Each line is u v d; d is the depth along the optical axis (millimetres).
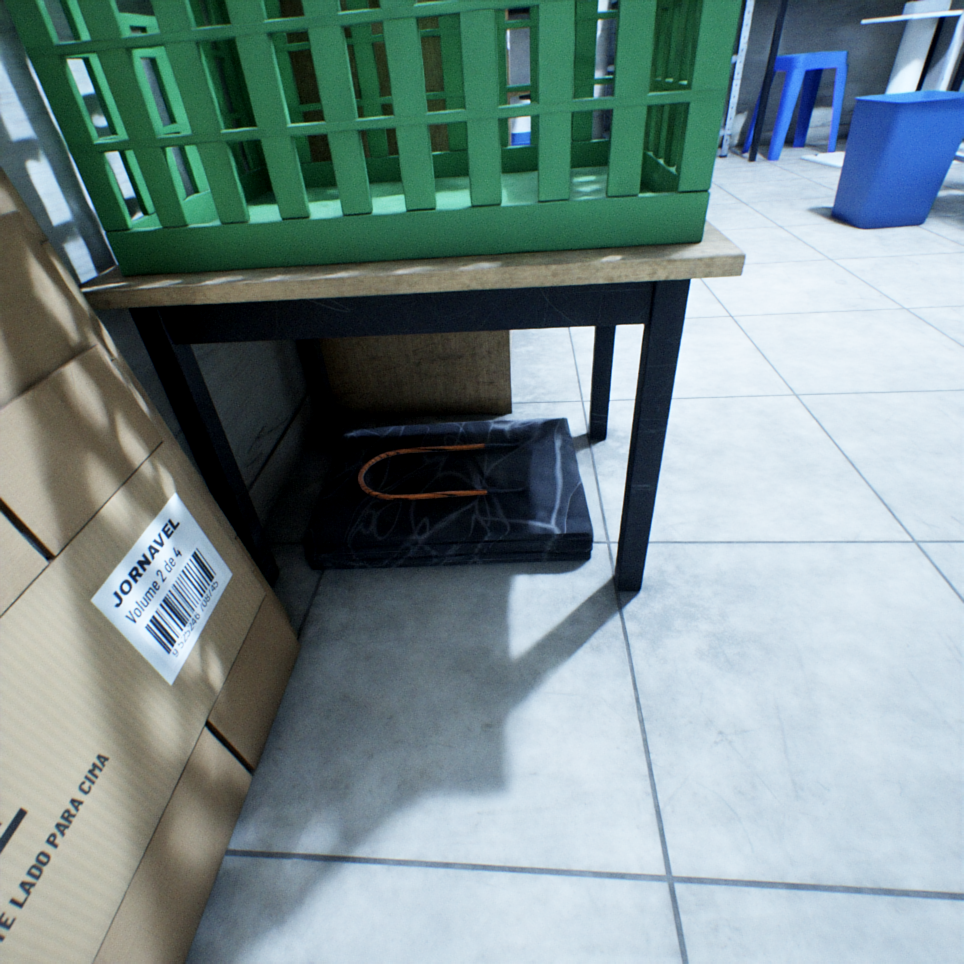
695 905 447
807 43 3134
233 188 464
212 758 505
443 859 486
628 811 505
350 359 1041
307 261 495
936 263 1559
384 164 767
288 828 516
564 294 494
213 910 469
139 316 534
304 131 435
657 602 691
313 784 546
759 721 562
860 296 1414
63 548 397
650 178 603
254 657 586
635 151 426
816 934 427
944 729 542
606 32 3173
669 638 648
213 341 548
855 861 462
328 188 773
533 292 495
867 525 769
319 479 958
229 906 471
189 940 449
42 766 358
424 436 933
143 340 549
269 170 454
